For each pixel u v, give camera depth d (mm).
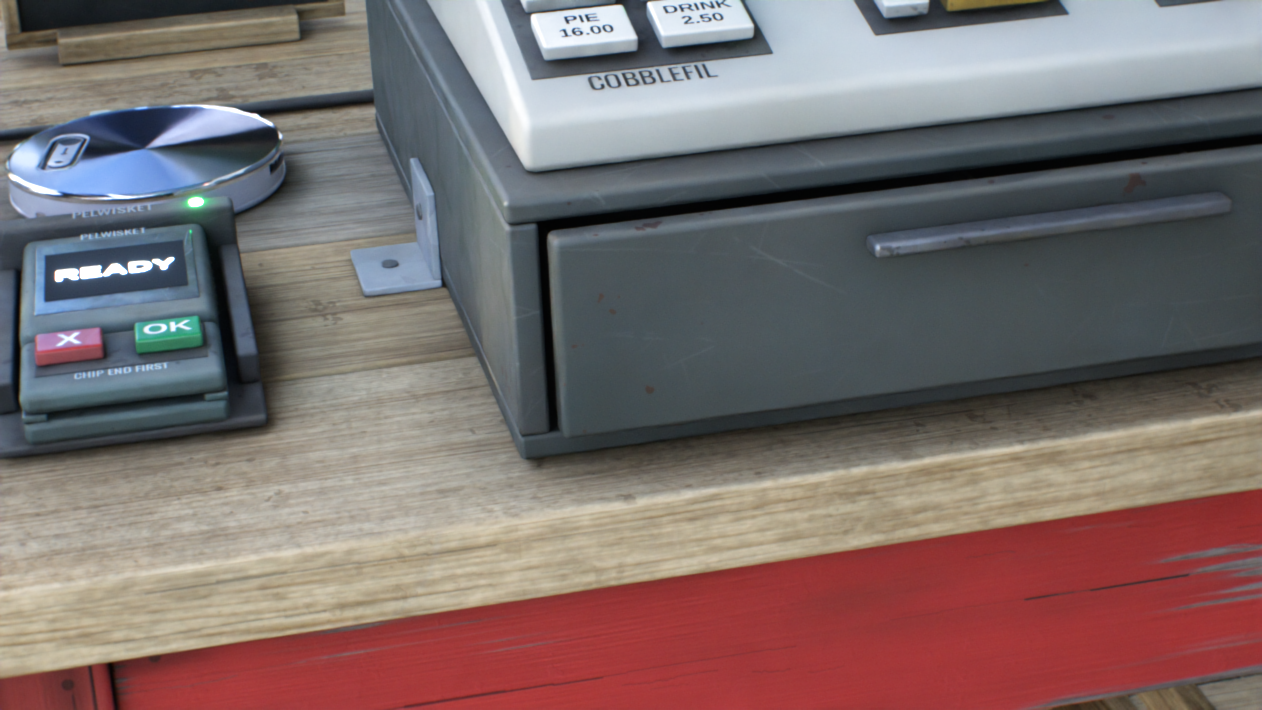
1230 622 1024
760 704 986
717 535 890
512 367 891
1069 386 950
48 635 844
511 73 898
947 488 904
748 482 886
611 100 883
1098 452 913
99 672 898
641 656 964
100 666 898
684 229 864
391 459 916
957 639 995
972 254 894
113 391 918
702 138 890
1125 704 1506
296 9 1444
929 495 904
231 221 1060
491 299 922
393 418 949
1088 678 1018
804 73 900
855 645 985
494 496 884
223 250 1056
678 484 887
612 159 886
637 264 864
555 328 871
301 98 1305
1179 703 1397
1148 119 910
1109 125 905
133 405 928
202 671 921
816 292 885
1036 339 914
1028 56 912
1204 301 924
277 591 857
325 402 965
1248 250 920
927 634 991
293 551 854
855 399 908
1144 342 926
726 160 888
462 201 968
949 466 901
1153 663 1023
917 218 883
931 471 900
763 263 876
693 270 870
